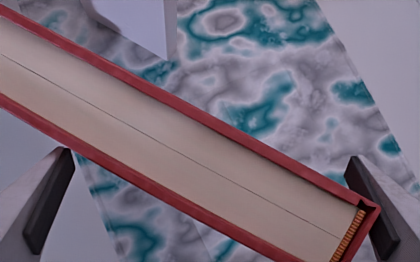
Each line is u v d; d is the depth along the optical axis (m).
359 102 0.452
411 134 0.451
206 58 0.445
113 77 0.090
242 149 0.088
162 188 0.087
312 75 0.454
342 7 0.484
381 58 0.472
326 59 0.460
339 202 0.087
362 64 0.466
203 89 0.436
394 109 0.456
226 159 0.089
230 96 0.437
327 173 0.427
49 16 0.438
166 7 0.319
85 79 0.091
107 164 0.088
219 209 0.089
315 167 0.427
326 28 0.472
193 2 0.461
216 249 0.395
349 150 0.436
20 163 0.396
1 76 0.092
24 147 0.400
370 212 0.085
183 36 0.449
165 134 0.090
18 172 0.393
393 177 0.434
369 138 0.443
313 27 0.470
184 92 0.432
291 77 0.450
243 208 0.089
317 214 0.088
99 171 0.402
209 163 0.089
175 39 0.413
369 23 0.482
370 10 0.488
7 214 0.072
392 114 0.454
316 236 0.088
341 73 0.459
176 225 0.397
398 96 0.461
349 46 0.470
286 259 0.085
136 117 0.090
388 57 0.473
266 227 0.088
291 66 0.454
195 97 0.432
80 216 0.390
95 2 0.389
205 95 0.434
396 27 0.486
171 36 0.387
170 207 0.401
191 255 0.391
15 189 0.080
